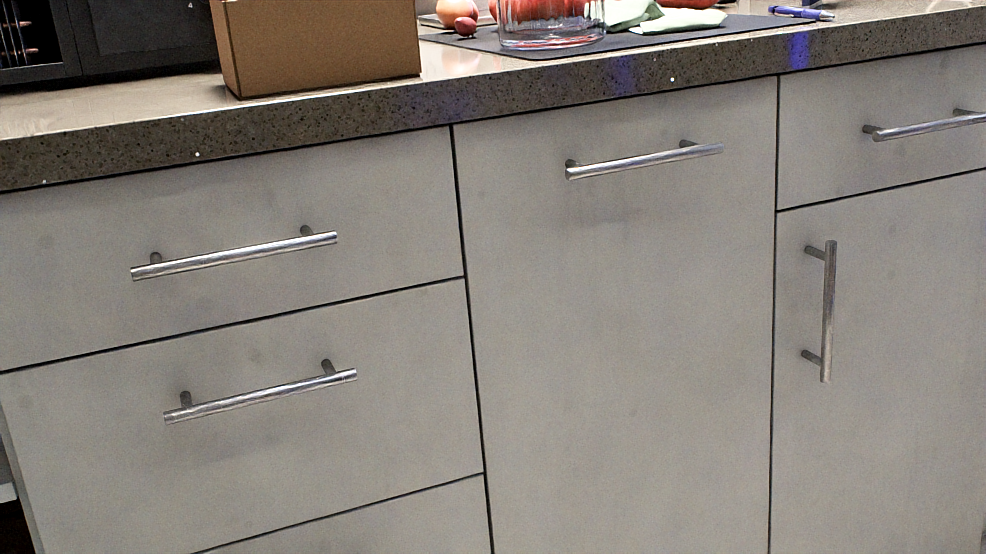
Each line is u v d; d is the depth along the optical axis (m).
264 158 0.810
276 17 0.791
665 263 0.993
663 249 0.987
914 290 1.137
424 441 0.949
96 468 0.835
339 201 0.845
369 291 0.881
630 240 0.969
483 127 0.875
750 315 1.055
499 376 0.959
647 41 0.940
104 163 0.746
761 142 0.993
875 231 1.087
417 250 0.886
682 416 1.062
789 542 1.185
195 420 0.856
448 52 1.011
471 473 0.981
